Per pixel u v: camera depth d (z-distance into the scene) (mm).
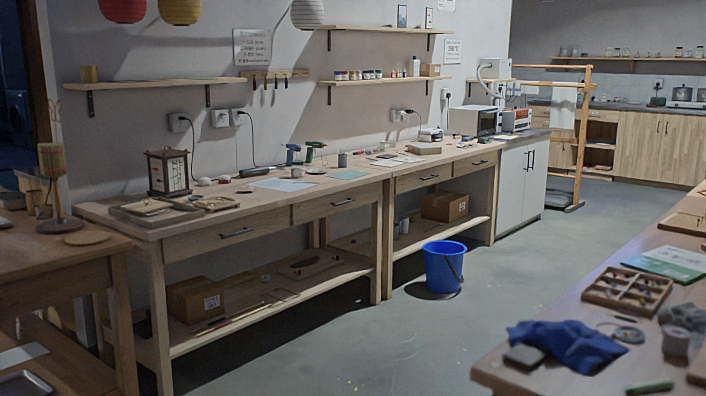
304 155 3579
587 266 4049
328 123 3696
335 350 2907
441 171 3706
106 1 2305
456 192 4466
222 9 2959
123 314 2185
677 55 6384
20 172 2928
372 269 3361
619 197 5957
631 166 6469
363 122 3960
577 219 5176
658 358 1360
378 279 3388
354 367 2752
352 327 3148
